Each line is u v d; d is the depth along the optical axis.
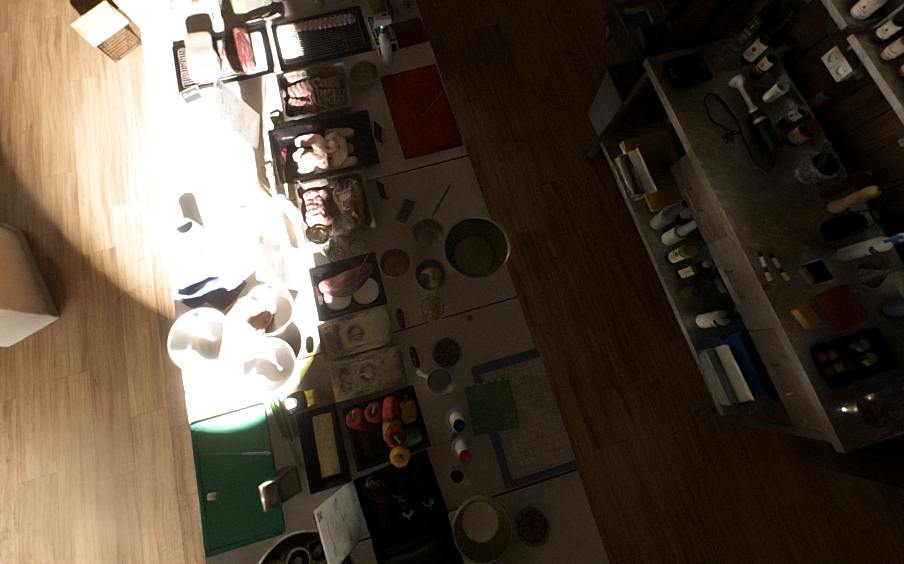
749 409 2.147
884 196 1.638
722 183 1.769
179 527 2.195
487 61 3.005
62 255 2.584
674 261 2.286
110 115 2.852
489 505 1.558
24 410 2.341
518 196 2.724
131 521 2.200
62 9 3.086
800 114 1.738
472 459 1.618
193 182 1.917
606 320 2.513
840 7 1.495
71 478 2.252
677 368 2.442
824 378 1.523
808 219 1.729
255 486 1.566
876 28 1.472
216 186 1.913
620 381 2.419
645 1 2.765
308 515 1.560
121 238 2.617
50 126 2.824
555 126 2.867
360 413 1.561
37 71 2.940
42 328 2.463
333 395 1.675
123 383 2.386
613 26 2.933
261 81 2.067
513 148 2.818
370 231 1.863
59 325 2.469
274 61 2.100
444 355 1.686
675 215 2.222
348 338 1.675
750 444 2.336
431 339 1.739
